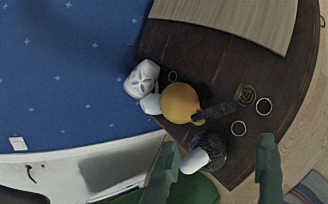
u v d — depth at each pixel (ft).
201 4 0.708
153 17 1.135
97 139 1.994
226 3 0.567
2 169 0.666
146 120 2.585
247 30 0.514
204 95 0.813
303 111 1.043
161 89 1.154
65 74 1.171
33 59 0.809
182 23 0.910
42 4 0.565
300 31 0.278
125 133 2.384
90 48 1.223
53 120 1.298
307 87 0.323
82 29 1.039
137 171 3.726
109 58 1.447
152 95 0.981
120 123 2.162
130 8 1.225
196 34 0.824
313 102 0.879
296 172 0.990
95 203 1.501
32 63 0.819
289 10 0.272
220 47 0.699
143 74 1.002
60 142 1.507
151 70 1.000
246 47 0.568
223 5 0.587
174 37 0.992
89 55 1.260
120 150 2.578
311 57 0.264
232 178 0.648
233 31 0.581
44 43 0.824
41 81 0.989
